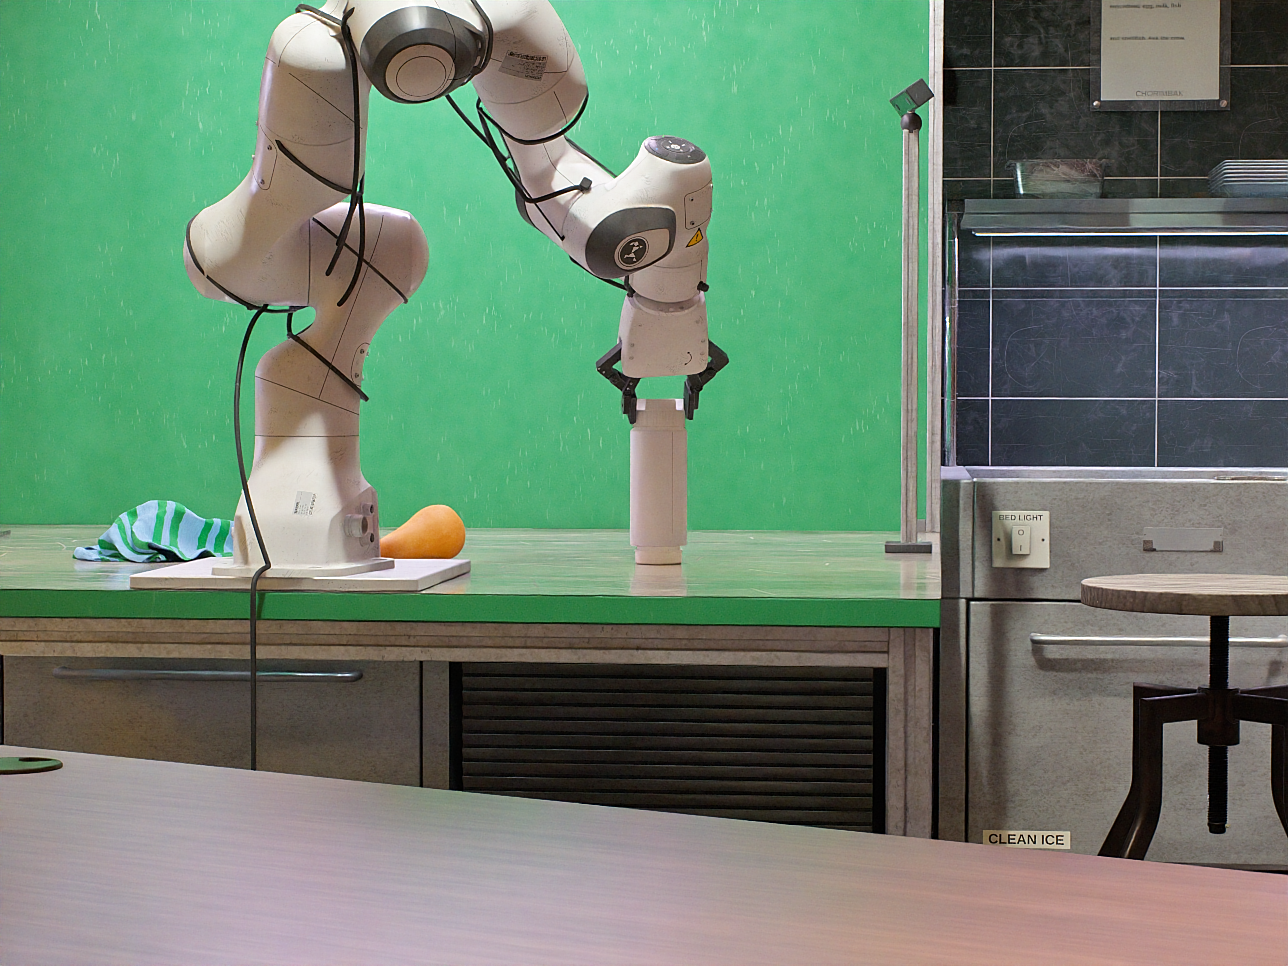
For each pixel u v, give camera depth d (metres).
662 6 3.841
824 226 3.825
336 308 2.759
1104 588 3.065
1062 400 4.811
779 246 3.835
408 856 1.477
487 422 3.892
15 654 2.696
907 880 1.408
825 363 3.832
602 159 3.859
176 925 1.285
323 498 2.715
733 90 3.834
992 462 4.827
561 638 2.643
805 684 4.010
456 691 4.128
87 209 3.948
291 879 1.407
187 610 2.664
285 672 4.035
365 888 1.382
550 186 2.880
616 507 3.878
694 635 2.619
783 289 3.836
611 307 3.867
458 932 1.270
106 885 1.388
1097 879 1.412
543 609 2.625
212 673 4.043
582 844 1.517
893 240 3.819
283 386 2.755
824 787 4.015
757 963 1.203
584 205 2.843
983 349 4.821
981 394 4.825
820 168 3.823
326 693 4.076
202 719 4.097
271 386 2.762
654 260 2.870
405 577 2.662
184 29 3.919
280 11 3.904
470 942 1.247
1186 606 2.985
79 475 3.966
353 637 2.666
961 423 4.830
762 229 3.839
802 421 3.837
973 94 4.806
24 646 2.694
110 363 3.954
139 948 1.232
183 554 3.135
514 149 2.843
